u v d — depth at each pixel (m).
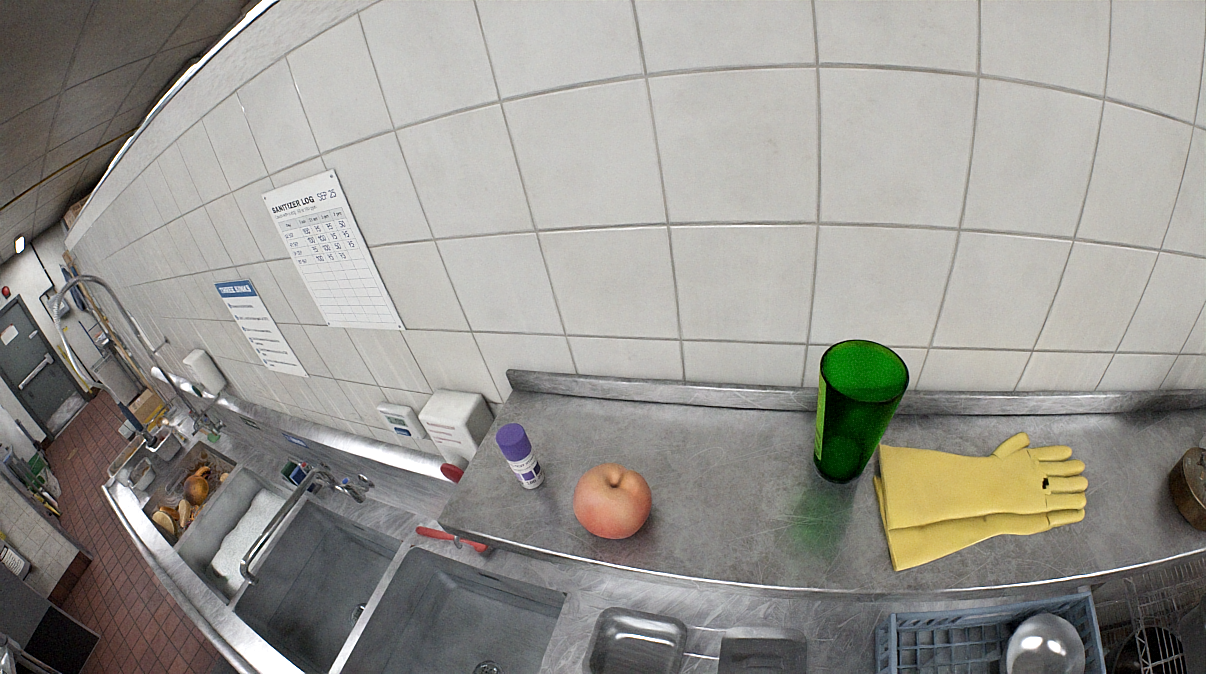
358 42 0.406
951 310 0.399
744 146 0.378
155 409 3.287
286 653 0.855
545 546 0.456
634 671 0.724
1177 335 0.269
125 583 1.763
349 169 0.524
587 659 0.682
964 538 0.337
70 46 0.730
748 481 0.473
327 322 0.754
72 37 0.694
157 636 1.478
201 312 0.983
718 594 0.830
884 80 0.298
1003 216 0.320
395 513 1.147
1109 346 0.330
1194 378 0.275
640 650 0.759
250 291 0.794
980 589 0.292
